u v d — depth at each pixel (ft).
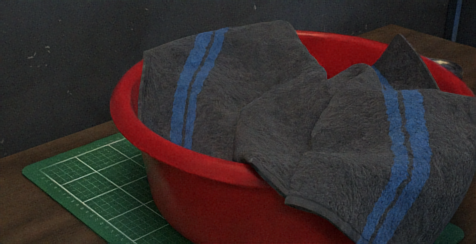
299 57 2.814
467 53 4.106
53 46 3.068
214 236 2.203
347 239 2.133
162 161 2.042
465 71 3.850
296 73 2.769
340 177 1.857
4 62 2.932
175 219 2.311
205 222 2.190
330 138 2.181
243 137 2.282
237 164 1.955
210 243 2.234
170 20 3.474
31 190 2.697
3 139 3.054
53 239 2.411
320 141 2.187
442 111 2.155
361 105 2.230
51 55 3.076
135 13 3.312
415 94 2.191
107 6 3.190
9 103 3.014
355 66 2.702
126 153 2.953
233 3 3.733
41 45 3.025
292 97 2.552
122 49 3.331
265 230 2.103
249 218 2.091
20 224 2.490
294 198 1.826
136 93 2.534
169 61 2.744
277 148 2.337
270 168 1.896
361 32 4.634
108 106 3.390
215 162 1.969
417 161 1.965
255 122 2.402
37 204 2.608
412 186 1.931
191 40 2.850
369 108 2.208
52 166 2.849
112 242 2.384
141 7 3.324
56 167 2.841
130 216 2.527
